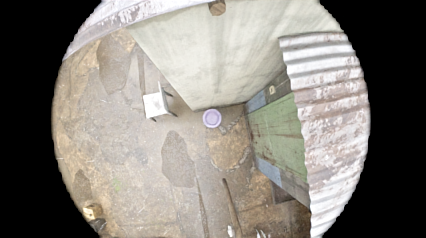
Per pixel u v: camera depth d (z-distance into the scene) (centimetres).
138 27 50.4
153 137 276.7
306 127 66.2
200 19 53.4
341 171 61.2
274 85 141.4
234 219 136.0
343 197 59.5
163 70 89.8
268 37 72.8
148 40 59.3
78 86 287.5
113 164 271.6
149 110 237.2
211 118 220.7
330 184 61.6
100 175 269.2
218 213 263.0
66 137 276.4
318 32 67.6
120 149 274.6
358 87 62.8
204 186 268.0
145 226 259.8
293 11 54.0
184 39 64.0
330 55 66.4
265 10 52.8
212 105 238.4
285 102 128.2
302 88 67.9
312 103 66.0
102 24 39.0
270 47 83.7
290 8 52.2
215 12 42.0
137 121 279.8
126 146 275.2
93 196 264.6
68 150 273.7
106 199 264.4
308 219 259.8
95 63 292.4
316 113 66.5
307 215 260.8
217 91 160.6
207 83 128.9
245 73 121.1
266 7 51.2
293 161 128.7
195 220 261.8
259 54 91.0
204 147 274.8
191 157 273.1
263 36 71.3
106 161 272.1
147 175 269.8
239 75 123.4
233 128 278.2
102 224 244.2
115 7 40.0
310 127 66.1
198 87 135.3
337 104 64.1
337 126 64.0
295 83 68.4
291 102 118.3
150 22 49.5
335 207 59.0
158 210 263.2
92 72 290.4
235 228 122.0
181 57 78.9
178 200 265.3
